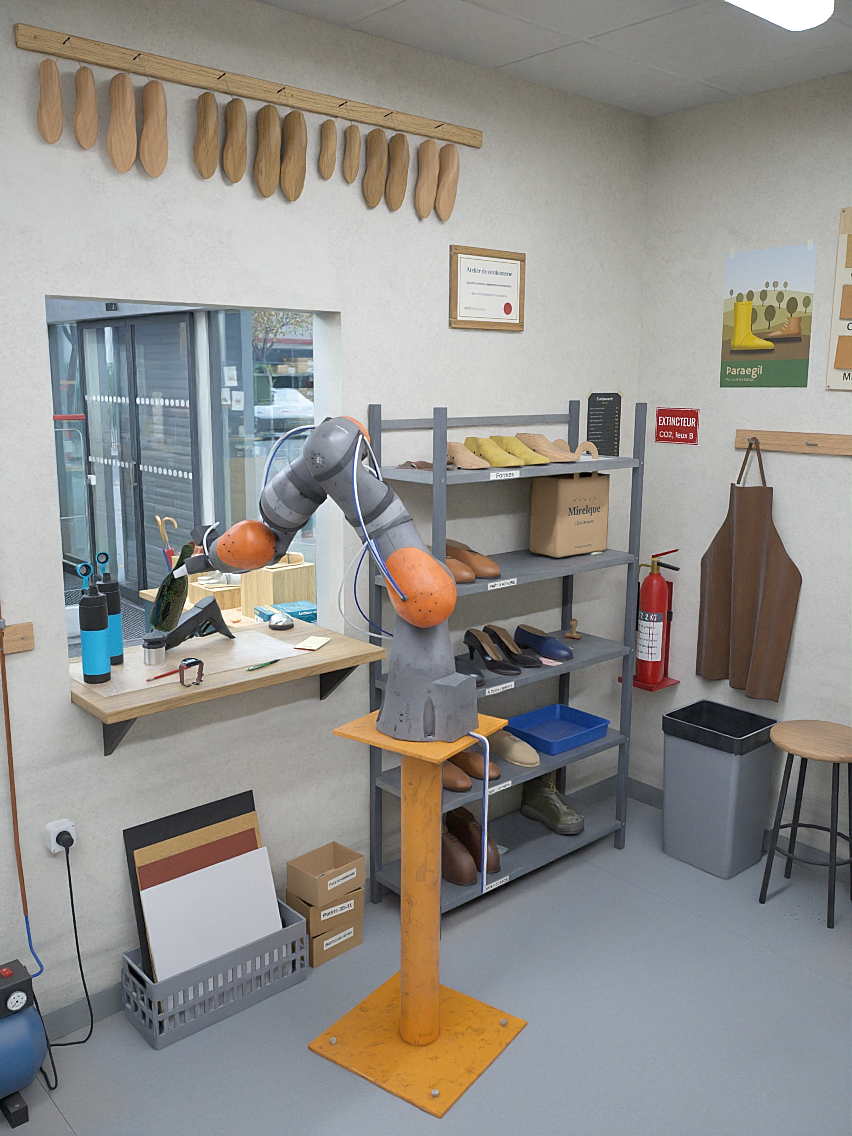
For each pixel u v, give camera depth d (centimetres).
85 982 274.0
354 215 294.8
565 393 369.9
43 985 265.8
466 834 344.6
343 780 325.8
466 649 355.3
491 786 324.4
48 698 254.6
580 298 367.4
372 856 337.3
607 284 376.4
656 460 395.9
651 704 412.9
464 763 334.5
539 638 353.5
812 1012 283.9
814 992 293.1
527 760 340.7
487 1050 265.1
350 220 294.1
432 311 320.6
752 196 351.2
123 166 243.5
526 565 335.9
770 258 348.8
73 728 260.3
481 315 333.3
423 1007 264.5
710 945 316.8
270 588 535.3
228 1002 278.9
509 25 279.3
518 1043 269.8
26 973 241.9
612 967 304.7
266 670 277.2
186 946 278.5
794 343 346.0
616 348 385.8
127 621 719.2
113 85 237.2
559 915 333.7
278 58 270.4
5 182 228.9
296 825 315.4
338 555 313.5
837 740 327.4
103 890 273.4
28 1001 241.2
